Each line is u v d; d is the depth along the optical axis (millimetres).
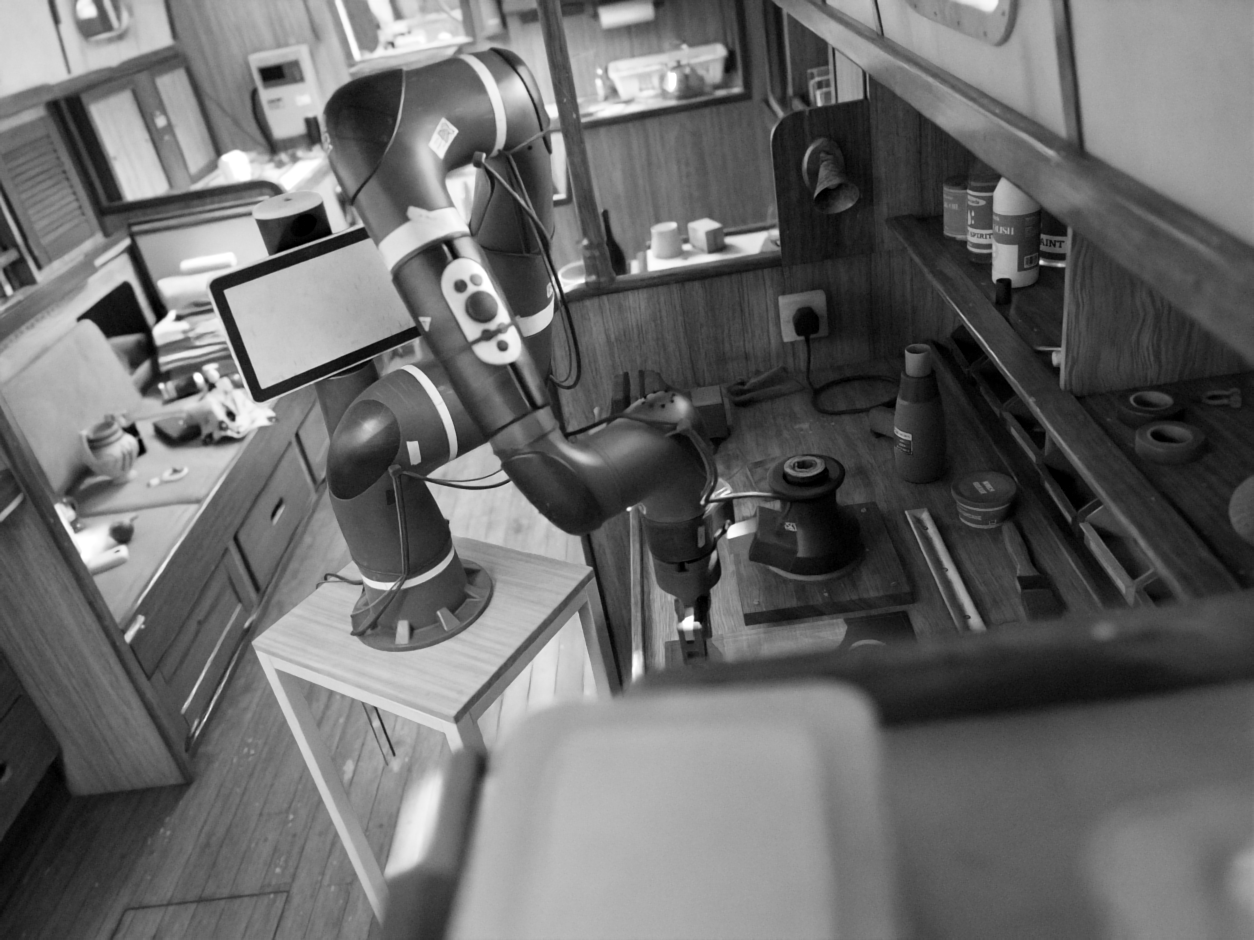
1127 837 214
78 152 3671
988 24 935
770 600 1327
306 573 3271
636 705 345
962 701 401
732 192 3741
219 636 2813
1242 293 576
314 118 4464
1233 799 218
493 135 1011
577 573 1478
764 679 398
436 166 968
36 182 3441
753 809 298
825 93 2702
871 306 1883
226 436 3227
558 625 1431
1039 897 334
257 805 2411
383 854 2217
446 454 1258
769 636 1296
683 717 336
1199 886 202
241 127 4648
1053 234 1472
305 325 1210
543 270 1186
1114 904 206
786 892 272
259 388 1199
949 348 1921
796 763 310
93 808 2499
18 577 2205
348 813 1649
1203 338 1122
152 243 3791
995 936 325
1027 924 326
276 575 3232
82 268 3424
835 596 1311
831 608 1308
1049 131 868
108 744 2457
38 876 2335
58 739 2449
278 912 2132
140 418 3518
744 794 303
